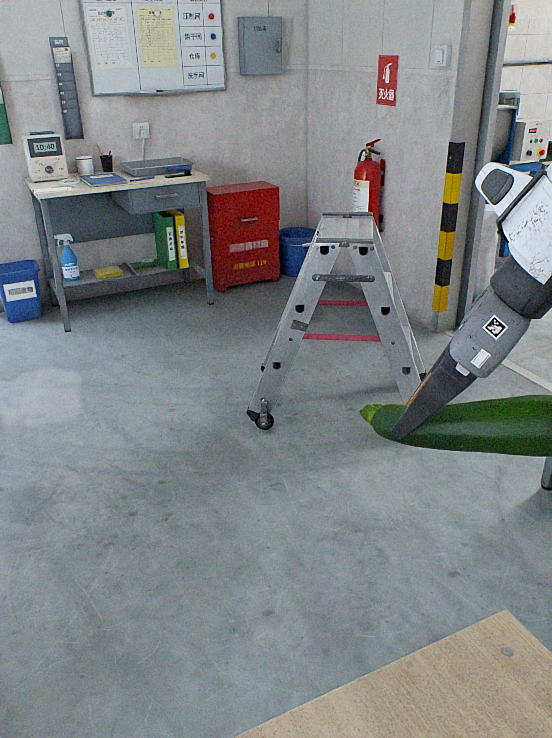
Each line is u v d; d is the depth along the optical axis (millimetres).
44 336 3449
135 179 3370
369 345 3265
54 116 3473
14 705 1519
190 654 1636
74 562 1936
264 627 1707
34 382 2979
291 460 2384
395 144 3357
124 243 3926
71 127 3519
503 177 474
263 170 4130
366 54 3413
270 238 4000
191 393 2855
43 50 3325
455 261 3237
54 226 3665
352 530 2037
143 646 1661
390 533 2022
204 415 2685
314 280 2296
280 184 4223
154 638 1683
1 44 3234
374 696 702
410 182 3314
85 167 3540
